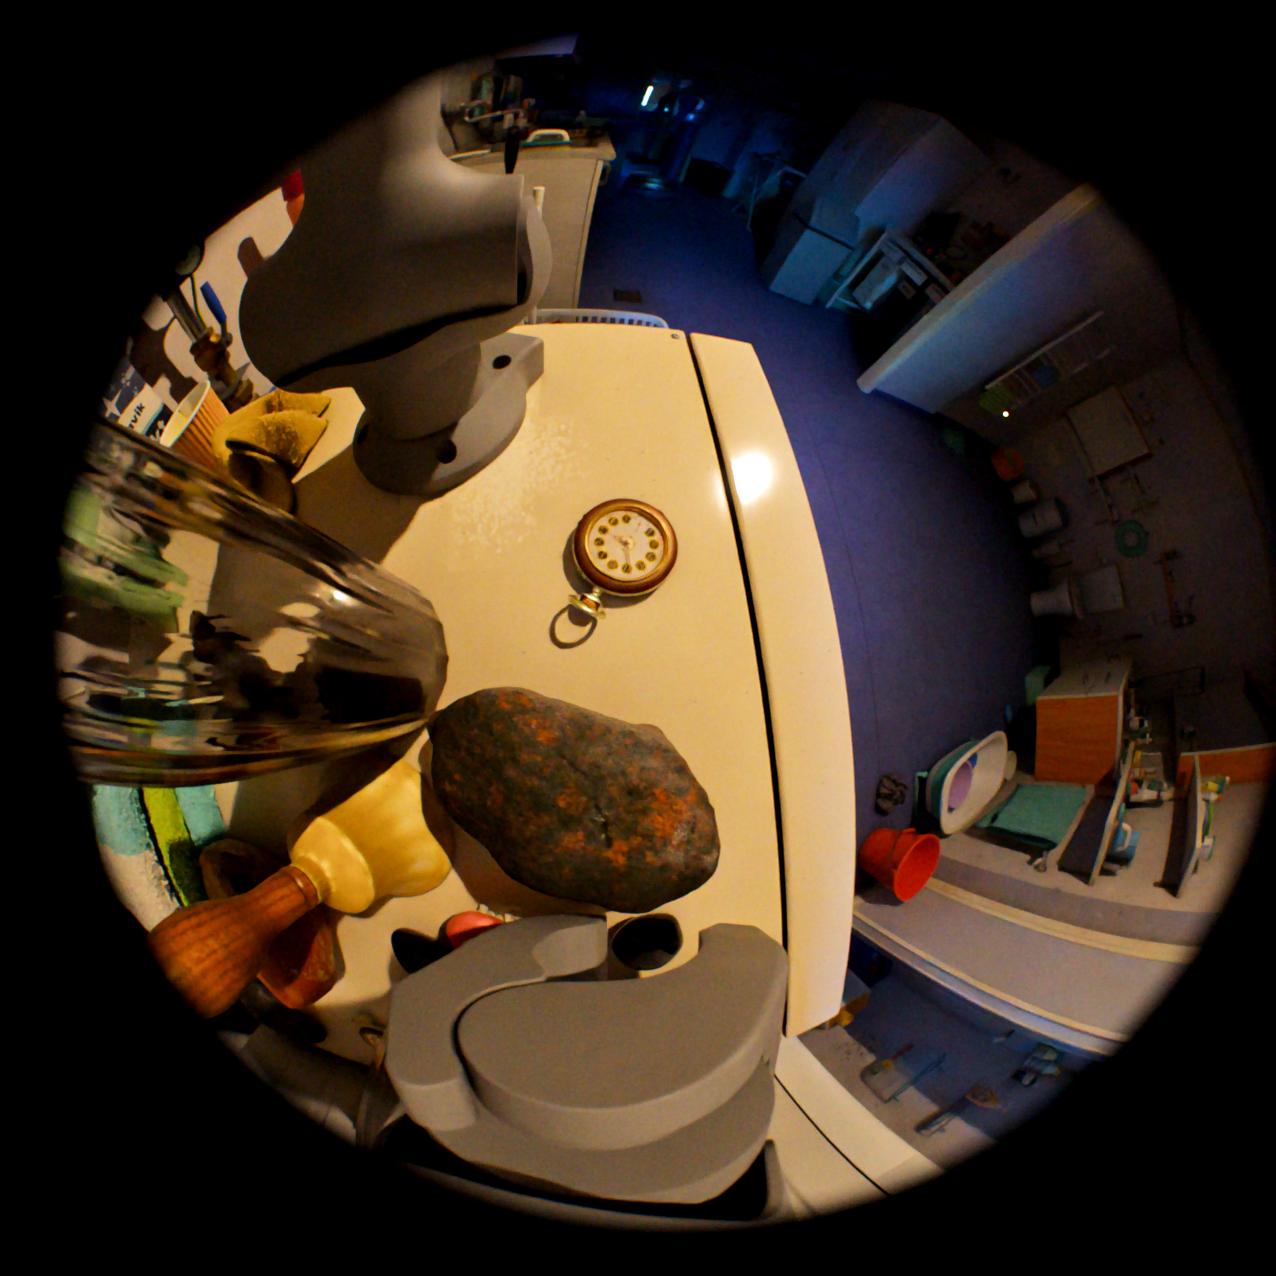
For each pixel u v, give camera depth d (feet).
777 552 0.636
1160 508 2.508
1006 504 6.659
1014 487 6.700
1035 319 2.196
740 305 4.937
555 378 0.577
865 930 2.948
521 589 0.511
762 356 4.724
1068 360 2.755
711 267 5.073
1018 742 5.374
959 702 4.752
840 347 5.525
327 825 0.238
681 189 6.422
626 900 0.307
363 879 0.235
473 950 0.170
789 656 0.611
